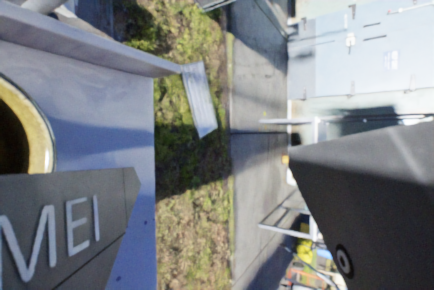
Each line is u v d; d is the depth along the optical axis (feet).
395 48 10.570
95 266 0.202
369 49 11.119
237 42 7.913
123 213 0.268
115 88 0.972
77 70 0.838
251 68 8.962
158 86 4.814
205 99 6.208
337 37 11.856
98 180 0.225
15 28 0.584
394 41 10.582
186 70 5.516
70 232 0.175
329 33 12.054
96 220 0.211
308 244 15.740
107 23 3.823
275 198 11.818
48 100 0.760
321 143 0.207
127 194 0.285
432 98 10.139
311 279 21.957
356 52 11.420
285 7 12.913
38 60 0.735
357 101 11.709
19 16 0.543
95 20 3.648
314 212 0.245
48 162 0.316
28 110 0.298
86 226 0.197
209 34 6.435
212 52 6.529
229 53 7.458
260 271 10.149
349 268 0.180
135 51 0.829
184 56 5.504
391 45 10.647
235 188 7.931
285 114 13.180
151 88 1.143
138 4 4.328
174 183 5.267
